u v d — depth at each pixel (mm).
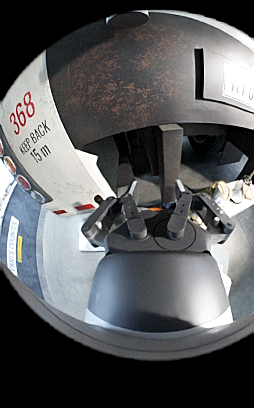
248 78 107
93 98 157
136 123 249
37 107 79
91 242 70
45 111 108
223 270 480
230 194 487
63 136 196
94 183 378
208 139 1369
